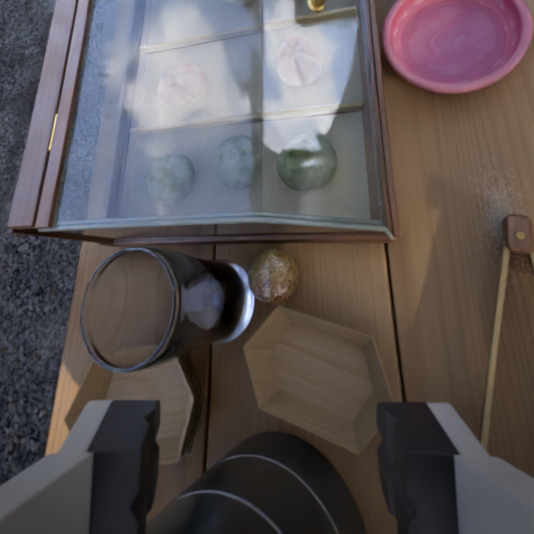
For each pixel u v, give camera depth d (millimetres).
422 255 388
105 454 80
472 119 413
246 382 402
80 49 395
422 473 80
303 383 386
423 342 367
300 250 425
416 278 384
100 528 80
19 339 1485
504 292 344
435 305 372
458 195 395
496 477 75
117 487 80
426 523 80
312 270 415
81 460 78
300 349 395
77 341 474
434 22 450
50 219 341
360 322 387
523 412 333
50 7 2032
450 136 414
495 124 405
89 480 79
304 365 390
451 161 406
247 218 289
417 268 386
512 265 364
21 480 74
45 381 1398
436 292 375
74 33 404
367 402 364
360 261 403
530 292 355
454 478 80
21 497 70
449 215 392
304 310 405
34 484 73
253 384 379
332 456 363
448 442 83
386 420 91
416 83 414
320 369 385
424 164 413
